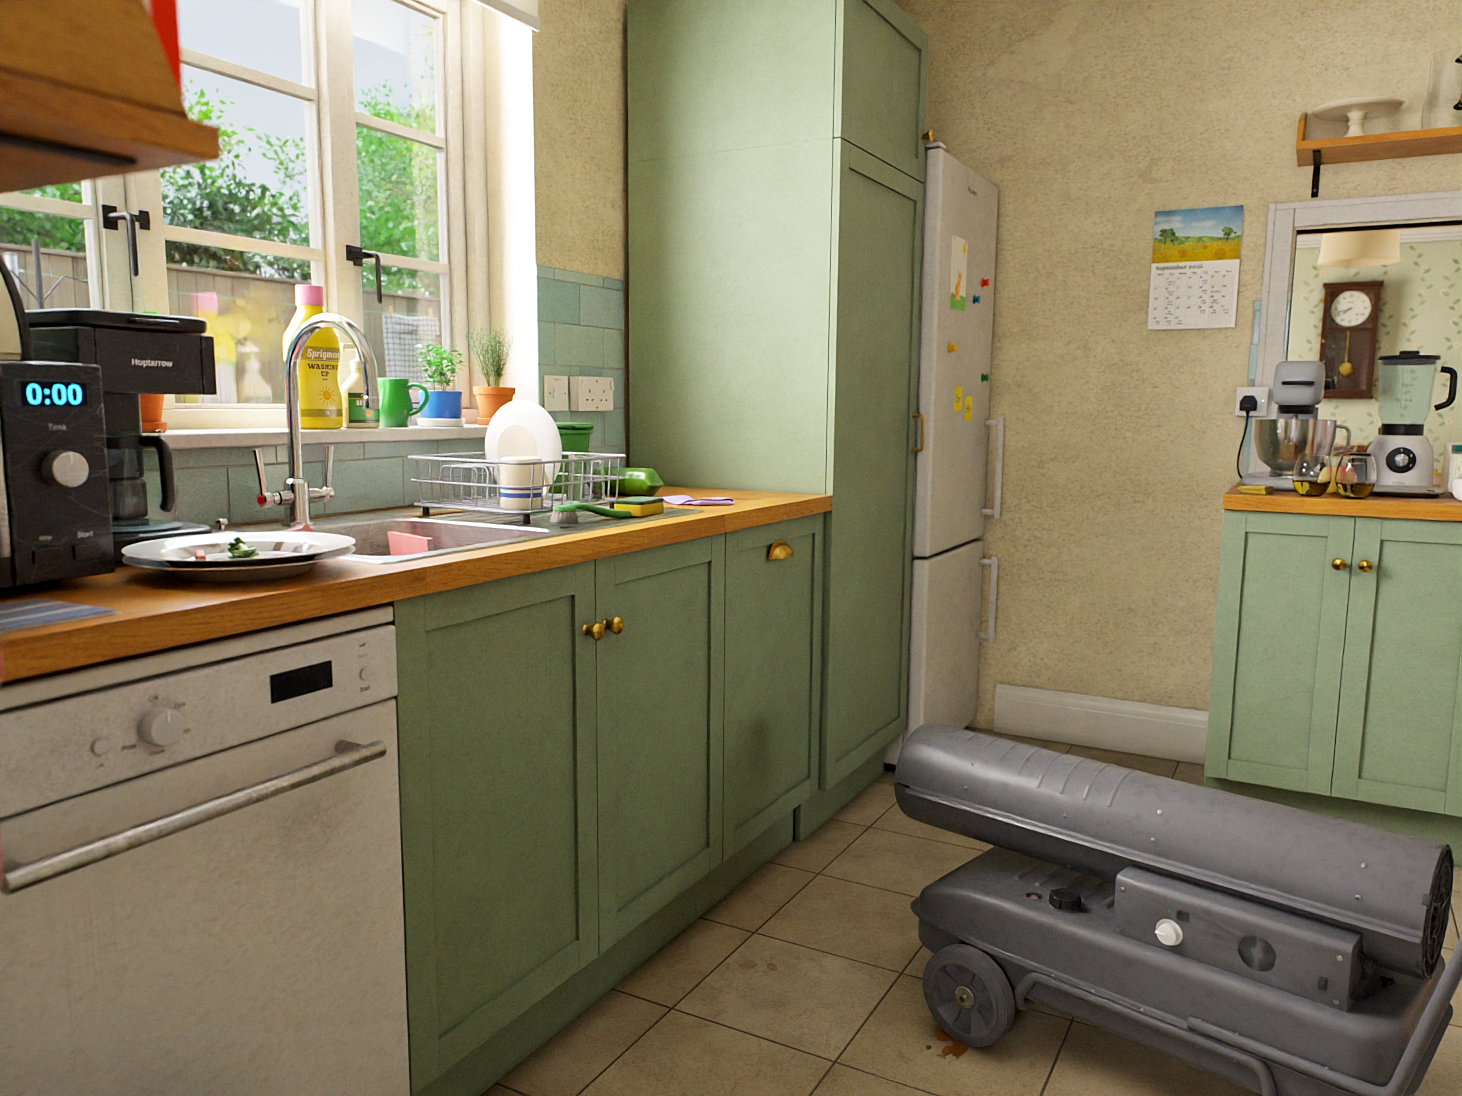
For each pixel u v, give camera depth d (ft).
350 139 7.308
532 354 8.377
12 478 3.798
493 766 5.331
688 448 9.168
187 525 5.003
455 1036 5.195
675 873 6.951
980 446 11.600
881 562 9.736
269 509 6.314
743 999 6.693
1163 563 11.202
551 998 6.247
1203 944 5.489
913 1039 6.290
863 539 9.304
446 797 5.051
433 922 5.000
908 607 10.407
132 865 3.660
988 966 6.096
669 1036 6.296
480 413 8.082
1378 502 8.459
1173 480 11.059
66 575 3.989
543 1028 6.200
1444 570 8.378
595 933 6.190
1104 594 11.528
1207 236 10.623
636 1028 6.373
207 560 4.038
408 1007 4.901
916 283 9.918
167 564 4.383
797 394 8.616
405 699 4.737
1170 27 10.580
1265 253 10.364
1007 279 11.629
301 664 4.199
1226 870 5.567
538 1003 6.140
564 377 8.611
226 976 4.021
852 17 8.218
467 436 7.612
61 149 2.045
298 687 4.192
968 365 10.990
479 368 8.466
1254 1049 5.198
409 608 4.717
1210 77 10.464
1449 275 19.591
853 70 8.372
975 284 10.993
